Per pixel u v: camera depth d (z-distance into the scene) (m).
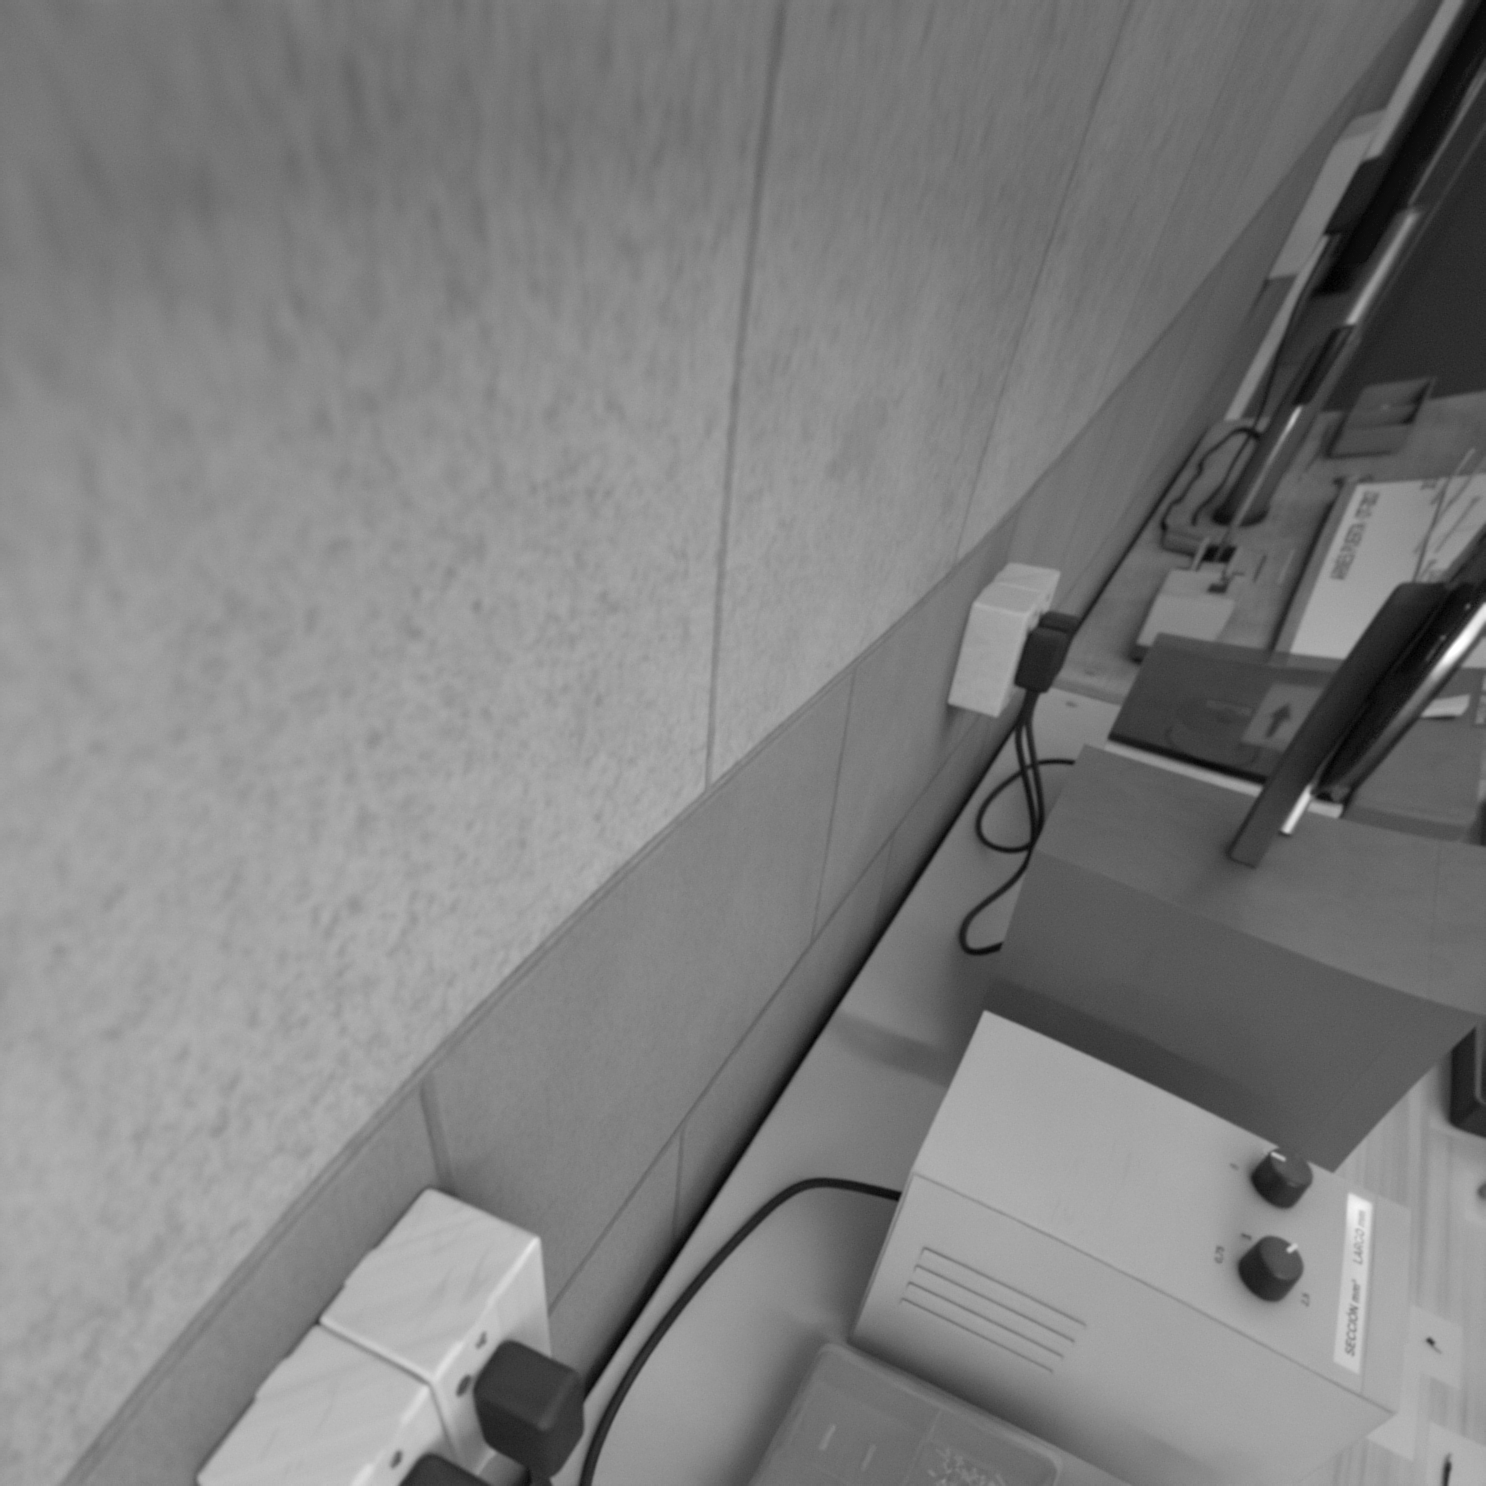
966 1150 0.435
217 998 0.192
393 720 0.192
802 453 0.285
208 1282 0.235
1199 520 1.398
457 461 0.166
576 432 0.190
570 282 0.170
